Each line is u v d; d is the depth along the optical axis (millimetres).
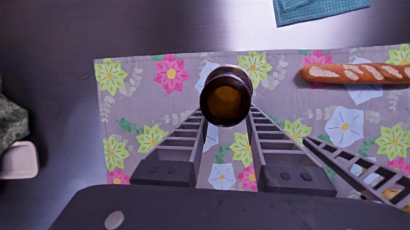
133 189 63
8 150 374
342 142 344
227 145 354
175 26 342
